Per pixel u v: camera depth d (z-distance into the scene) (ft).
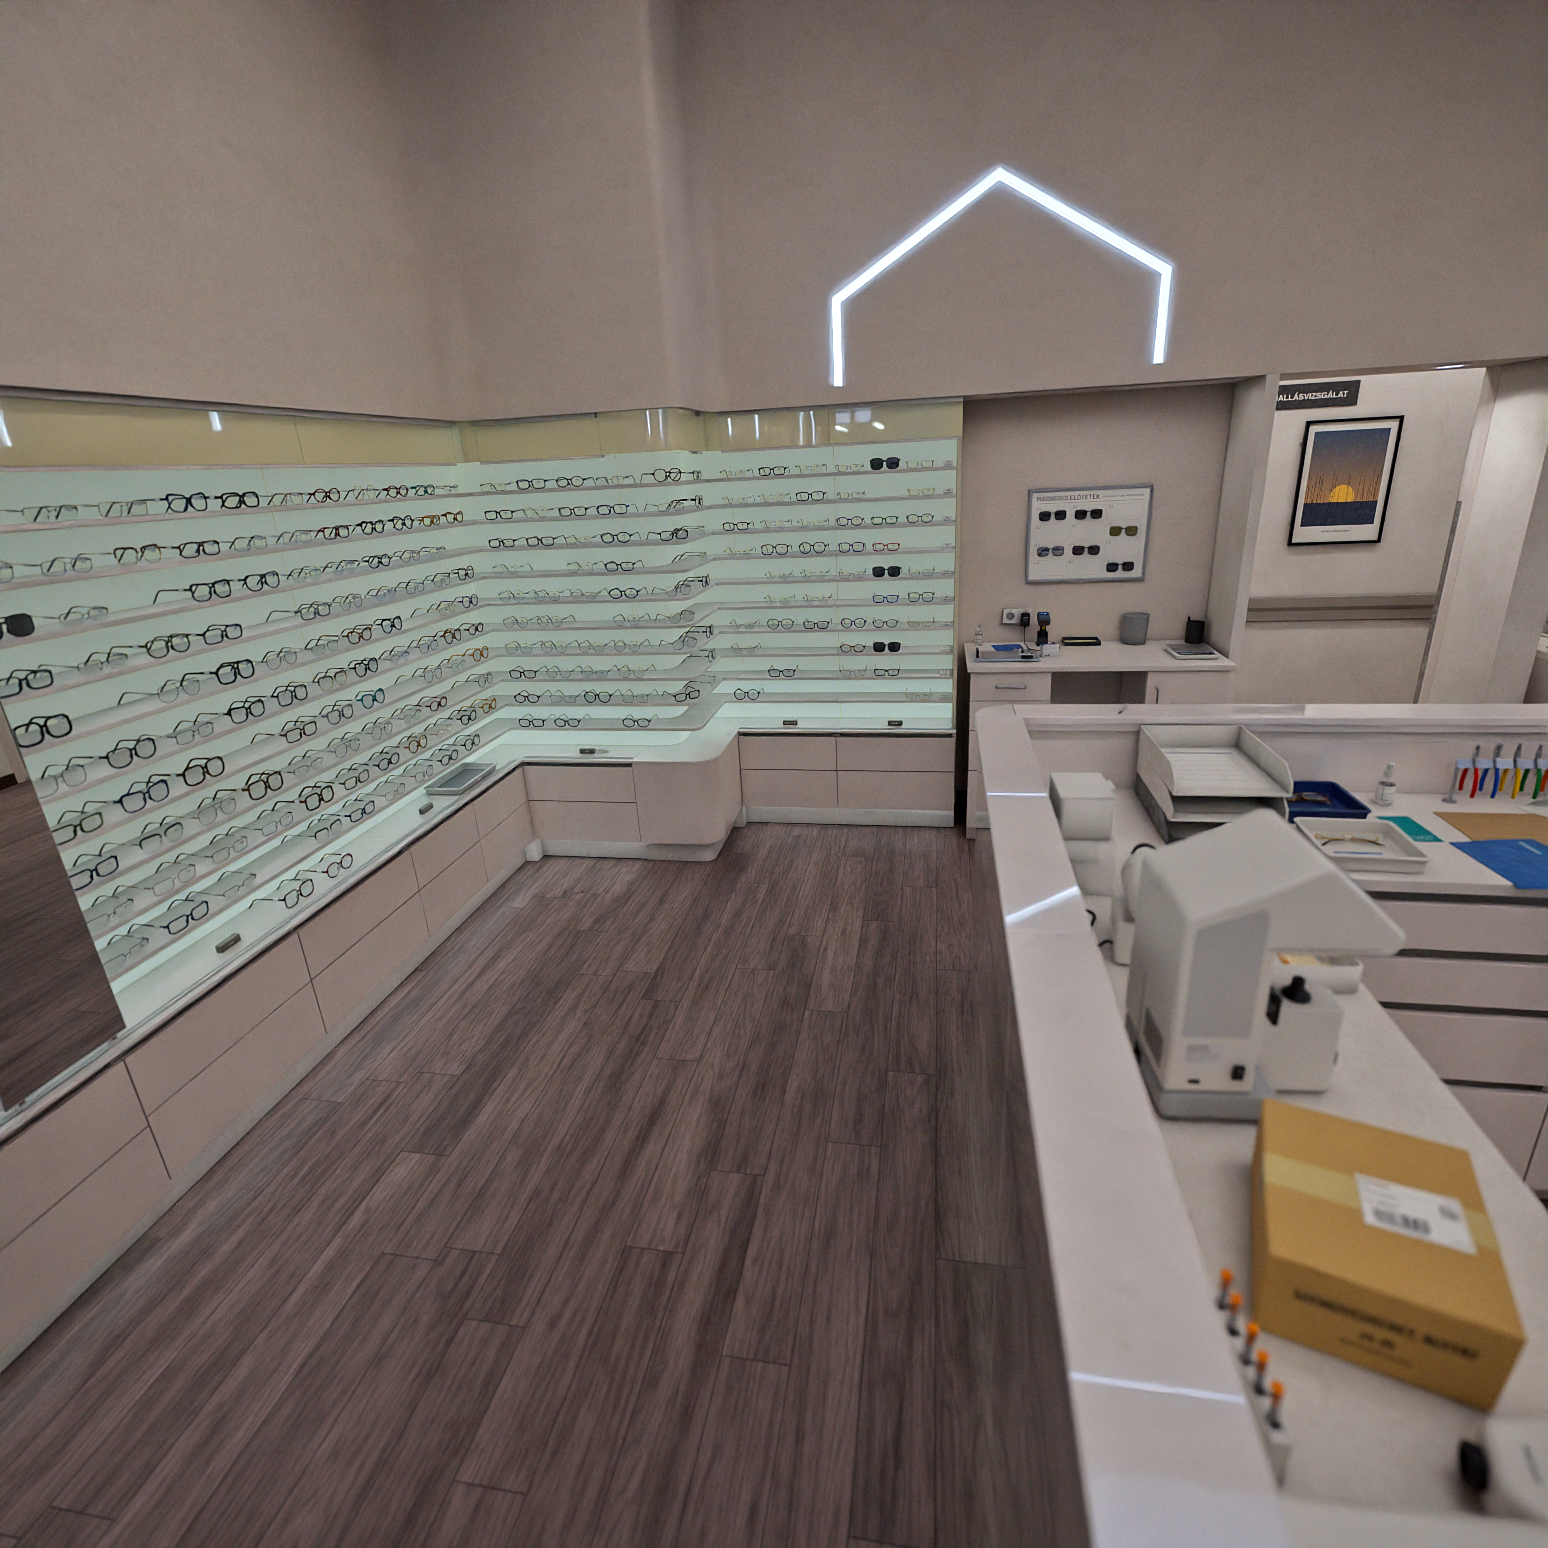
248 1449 5.458
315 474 9.712
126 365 6.743
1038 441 12.816
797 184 11.168
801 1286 6.343
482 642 13.337
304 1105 8.500
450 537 12.424
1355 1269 2.741
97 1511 5.166
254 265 7.988
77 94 6.333
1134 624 13.094
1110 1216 2.581
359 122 9.400
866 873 12.674
